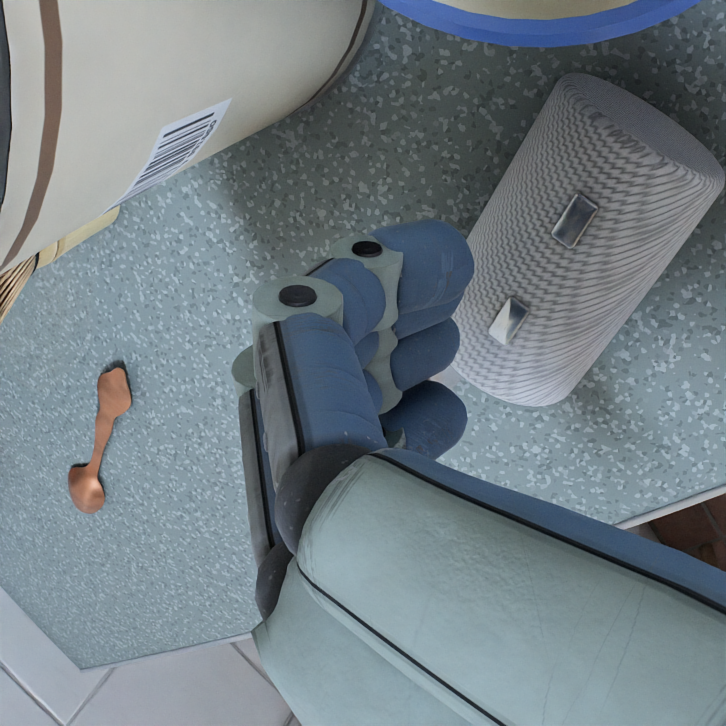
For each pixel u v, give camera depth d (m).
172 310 0.281
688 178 0.149
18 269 0.215
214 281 0.266
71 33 0.093
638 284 0.170
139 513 0.355
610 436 0.235
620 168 0.150
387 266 0.104
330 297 0.095
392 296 0.108
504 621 0.054
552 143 0.160
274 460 0.075
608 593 0.052
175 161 0.148
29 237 0.114
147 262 0.274
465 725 0.059
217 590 0.362
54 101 0.096
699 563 0.055
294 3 0.150
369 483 0.065
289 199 0.238
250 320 0.269
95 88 0.103
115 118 0.112
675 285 0.204
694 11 0.166
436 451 0.149
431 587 0.058
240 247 0.255
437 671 0.057
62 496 0.377
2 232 0.102
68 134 0.102
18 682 0.457
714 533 1.266
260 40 0.143
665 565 0.054
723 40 0.167
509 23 0.100
